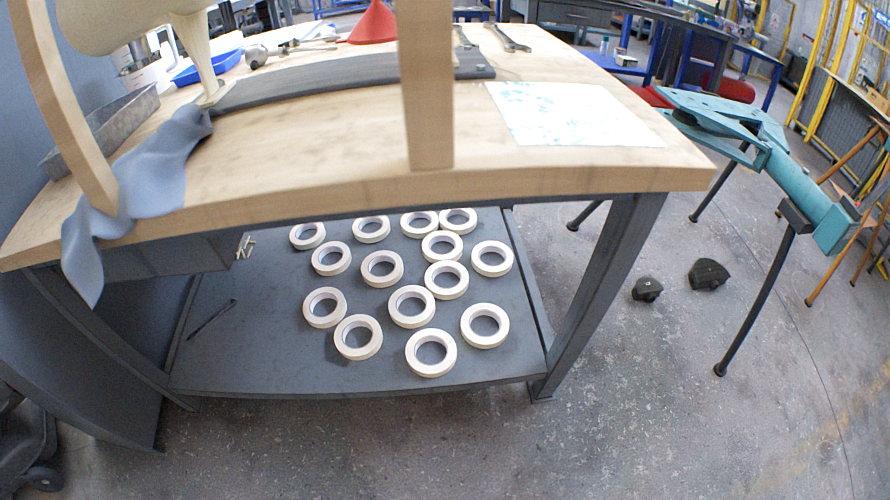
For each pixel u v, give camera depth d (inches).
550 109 15.24
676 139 13.93
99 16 9.42
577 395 35.97
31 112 13.44
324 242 43.02
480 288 37.74
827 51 67.47
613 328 41.51
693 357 37.58
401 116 14.86
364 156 12.62
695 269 45.13
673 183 12.94
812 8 110.65
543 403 35.65
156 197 11.40
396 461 31.84
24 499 15.67
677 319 41.66
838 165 36.74
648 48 154.69
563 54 22.66
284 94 17.30
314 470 30.77
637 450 30.85
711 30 57.29
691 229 53.66
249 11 204.26
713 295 43.88
